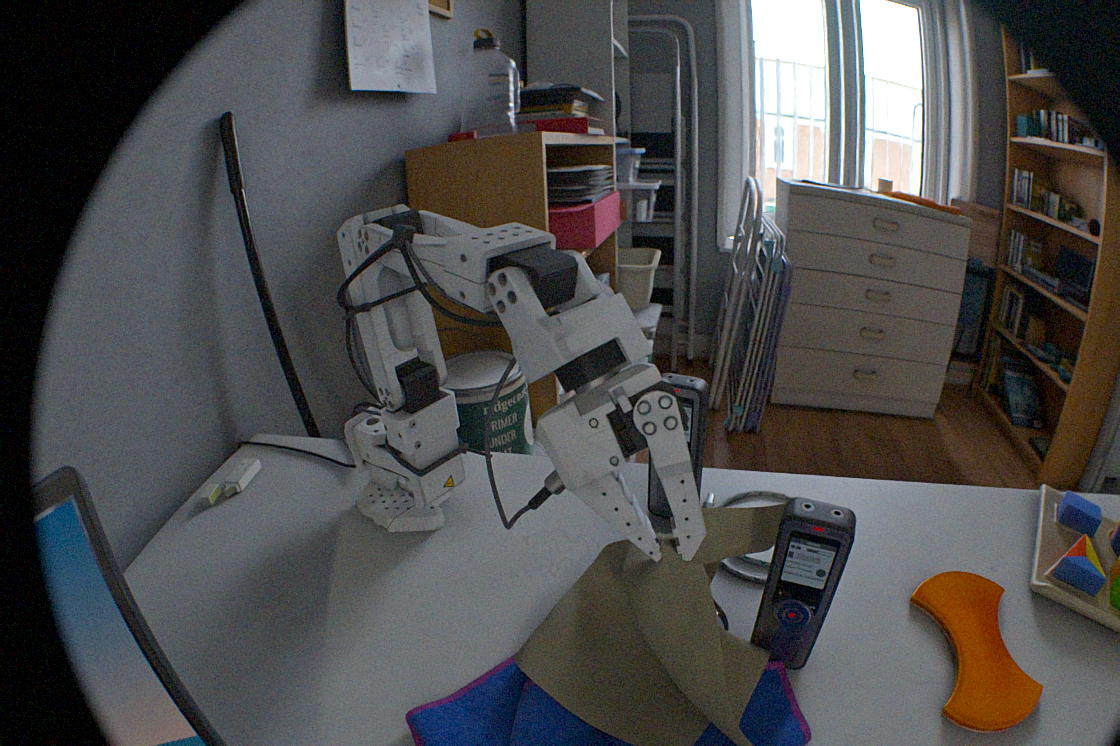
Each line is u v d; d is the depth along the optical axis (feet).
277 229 1.925
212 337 1.655
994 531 1.300
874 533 1.347
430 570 1.280
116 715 0.399
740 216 6.705
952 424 6.610
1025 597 1.062
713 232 7.308
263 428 2.054
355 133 2.305
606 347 0.844
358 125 2.307
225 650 0.986
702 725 0.862
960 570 1.188
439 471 1.335
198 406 1.622
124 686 0.417
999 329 6.329
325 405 2.534
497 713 0.932
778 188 6.244
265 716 0.855
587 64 4.371
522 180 2.802
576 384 0.837
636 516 0.878
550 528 1.419
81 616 0.378
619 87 5.464
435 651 1.066
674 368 7.624
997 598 1.047
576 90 3.571
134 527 1.278
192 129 1.202
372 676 0.993
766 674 0.994
